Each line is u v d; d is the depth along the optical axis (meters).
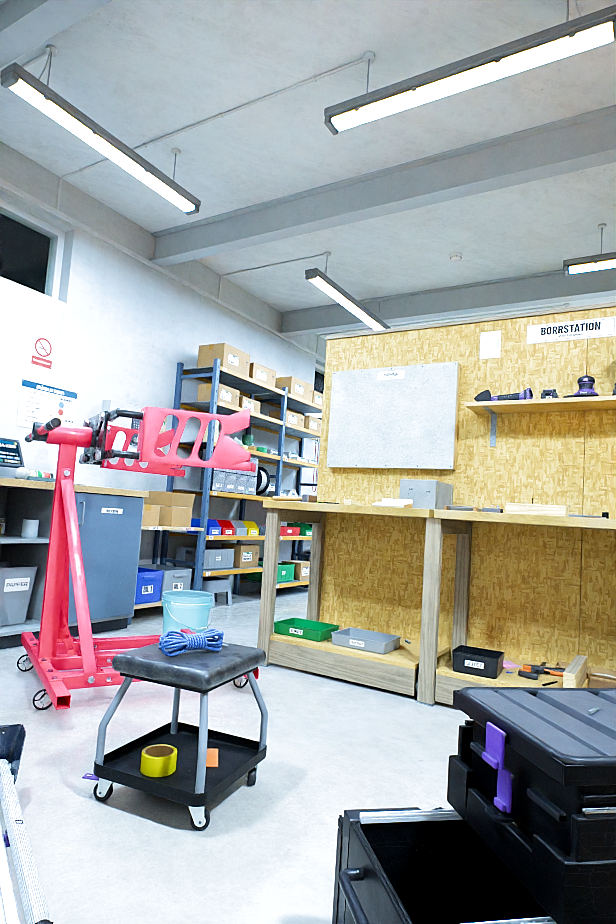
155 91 3.052
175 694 1.875
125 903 1.169
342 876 0.930
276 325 6.193
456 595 3.066
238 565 5.092
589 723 0.981
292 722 2.253
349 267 5.029
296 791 1.692
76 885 1.213
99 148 3.071
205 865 1.312
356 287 5.452
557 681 2.503
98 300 4.213
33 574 3.249
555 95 2.890
